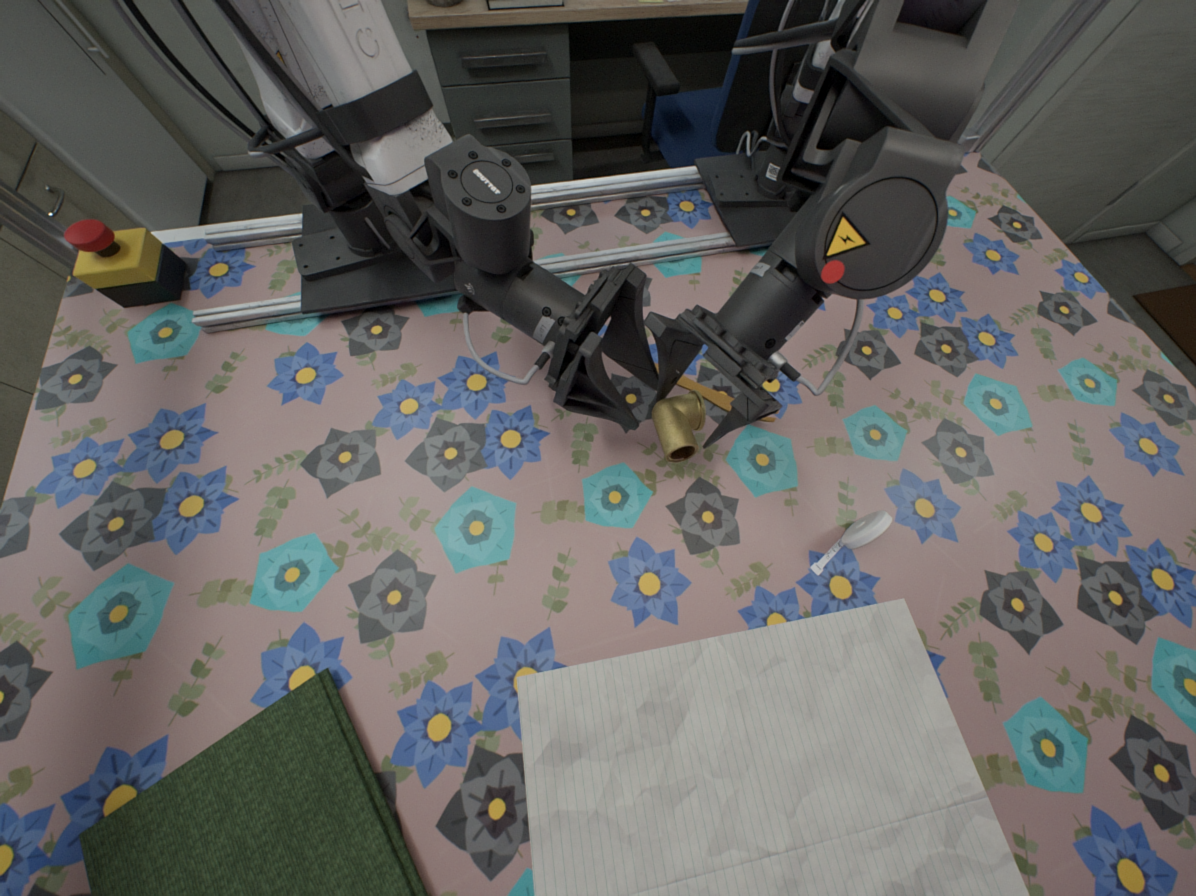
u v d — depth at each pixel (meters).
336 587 0.388
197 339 0.483
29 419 0.434
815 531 0.434
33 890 0.299
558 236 0.578
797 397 0.497
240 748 0.325
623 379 0.494
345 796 0.316
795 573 0.416
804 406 0.493
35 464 0.417
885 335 0.542
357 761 0.329
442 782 0.336
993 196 0.666
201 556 0.392
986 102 1.232
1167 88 1.279
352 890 0.296
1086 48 1.087
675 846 0.328
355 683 0.359
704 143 1.311
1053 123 1.300
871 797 0.348
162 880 0.293
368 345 0.492
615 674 0.372
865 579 0.418
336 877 0.298
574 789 0.339
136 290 0.476
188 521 0.403
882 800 0.347
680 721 0.361
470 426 0.459
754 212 0.581
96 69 1.332
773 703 0.370
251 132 0.373
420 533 0.411
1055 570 0.432
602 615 0.391
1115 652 0.404
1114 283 1.859
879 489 0.457
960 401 0.508
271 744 0.327
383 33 0.236
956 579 0.423
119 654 0.358
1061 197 1.645
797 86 0.443
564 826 0.329
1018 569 0.431
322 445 0.441
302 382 0.469
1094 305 0.584
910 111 0.209
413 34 1.504
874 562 0.425
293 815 0.310
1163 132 1.448
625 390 0.488
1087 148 1.433
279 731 0.331
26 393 0.989
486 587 0.395
